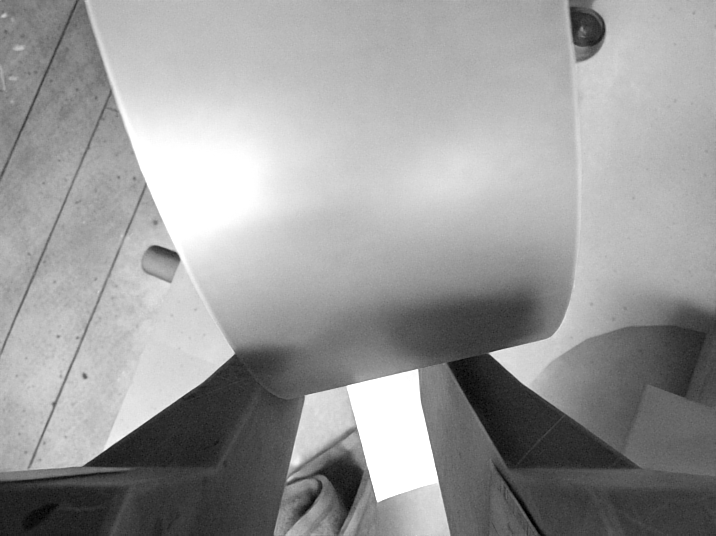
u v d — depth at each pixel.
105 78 1.380
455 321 0.063
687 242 0.400
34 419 1.314
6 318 1.339
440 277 0.057
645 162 0.406
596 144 0.408
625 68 0.411
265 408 0.091
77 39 1.392
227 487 0.076
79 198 1.356
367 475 0.359
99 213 1.351
